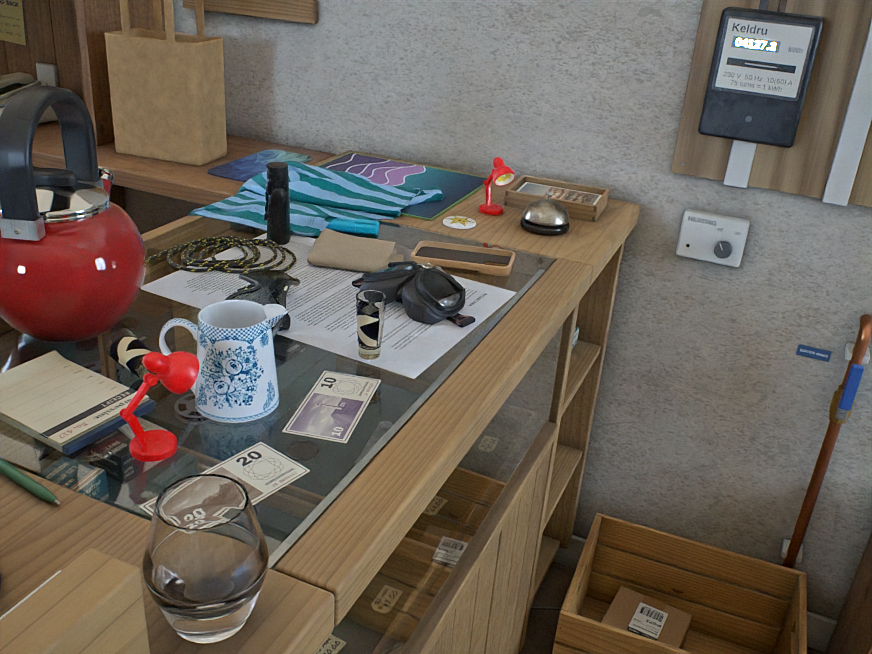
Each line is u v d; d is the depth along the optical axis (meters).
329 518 0.712
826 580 1.770
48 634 0.460
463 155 1.741
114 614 0.499
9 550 0.649
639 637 1.515
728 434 1.736
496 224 1.438
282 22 1.793
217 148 1.747
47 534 0.669
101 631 0.491
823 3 1.360
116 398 0.840
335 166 1.684
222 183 1.606
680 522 1.862
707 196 1.571
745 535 1.808
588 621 1.543
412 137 1.772
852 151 1.405
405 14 1.675
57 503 0.696
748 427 1.712
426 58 1.693
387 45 1.716
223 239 1.255
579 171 1.653
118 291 0.927
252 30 1.831
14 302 0.885
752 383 1.673
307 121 1.861
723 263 1.579
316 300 1.108
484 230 1.405
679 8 1.467
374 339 0.956
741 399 1.695
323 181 1.466
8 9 2.077
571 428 1.826
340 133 1.839
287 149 1.864
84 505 0.704
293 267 1.204
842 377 1.595
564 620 1.561
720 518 1.817
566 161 1.656
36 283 0.873
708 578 1.784
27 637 0.457
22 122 0.830
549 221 1.393
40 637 0.458
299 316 1.061
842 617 1.731
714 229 1.561
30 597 0.484
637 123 1.572
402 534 0.748
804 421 1.659
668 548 1.792
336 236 1.252
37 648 0.451
